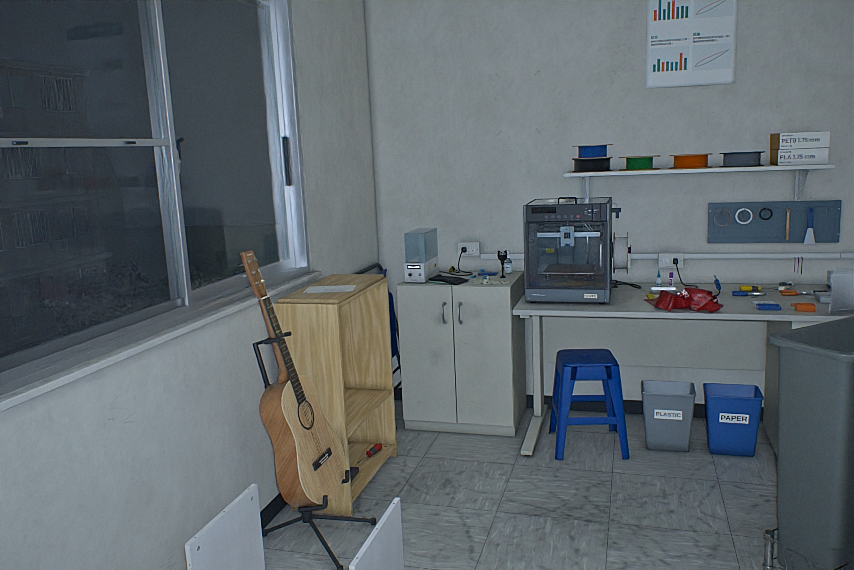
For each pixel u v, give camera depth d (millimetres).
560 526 2785
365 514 2945
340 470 2786
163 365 2252
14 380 1722
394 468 3362
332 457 2757
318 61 3335
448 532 2778
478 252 3930
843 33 3301
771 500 2911
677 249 3681
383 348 3399
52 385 1778
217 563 2190
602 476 3187
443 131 3906
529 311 3241
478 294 3553
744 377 3706
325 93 3413
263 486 2867
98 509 1982
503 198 3882
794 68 3382
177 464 2325
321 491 2618
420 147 3958
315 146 3310
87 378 1939
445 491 3113
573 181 3763
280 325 2863
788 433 2167
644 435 3610
